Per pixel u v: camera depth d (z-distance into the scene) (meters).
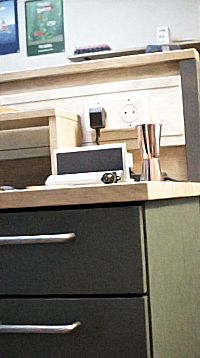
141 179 1.128
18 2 4.677
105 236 0.952
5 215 1.000
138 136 1.131
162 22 4.352
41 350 0.981
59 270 0.973
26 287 0.989
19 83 1.625
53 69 1.585
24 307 0.990
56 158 1.237
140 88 1.519
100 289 0.953
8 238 0.957
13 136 1.616
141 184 0.932
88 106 1.513
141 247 0.936
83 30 4.522
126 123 1.485
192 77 1.484
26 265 0.989
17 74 1.614
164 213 1.082
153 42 4.370
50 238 0.935
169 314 1.072
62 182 1.187
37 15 4.627
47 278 0.979
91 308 0.957
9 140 1.619
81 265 0.962
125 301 0.942
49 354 0.977
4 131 1.624
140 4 4.399
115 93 1.537
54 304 0.975
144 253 0.949
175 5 4.325
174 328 1.105
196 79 1.481
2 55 4.711
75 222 0.966
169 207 1.125
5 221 1.000
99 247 0.954
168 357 1.046
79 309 0.963
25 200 0.986
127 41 4.425
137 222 0.937
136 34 4.406
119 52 4.195
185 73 1.489
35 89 1.612
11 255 0.997
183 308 1.194
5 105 1.623
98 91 1.550
